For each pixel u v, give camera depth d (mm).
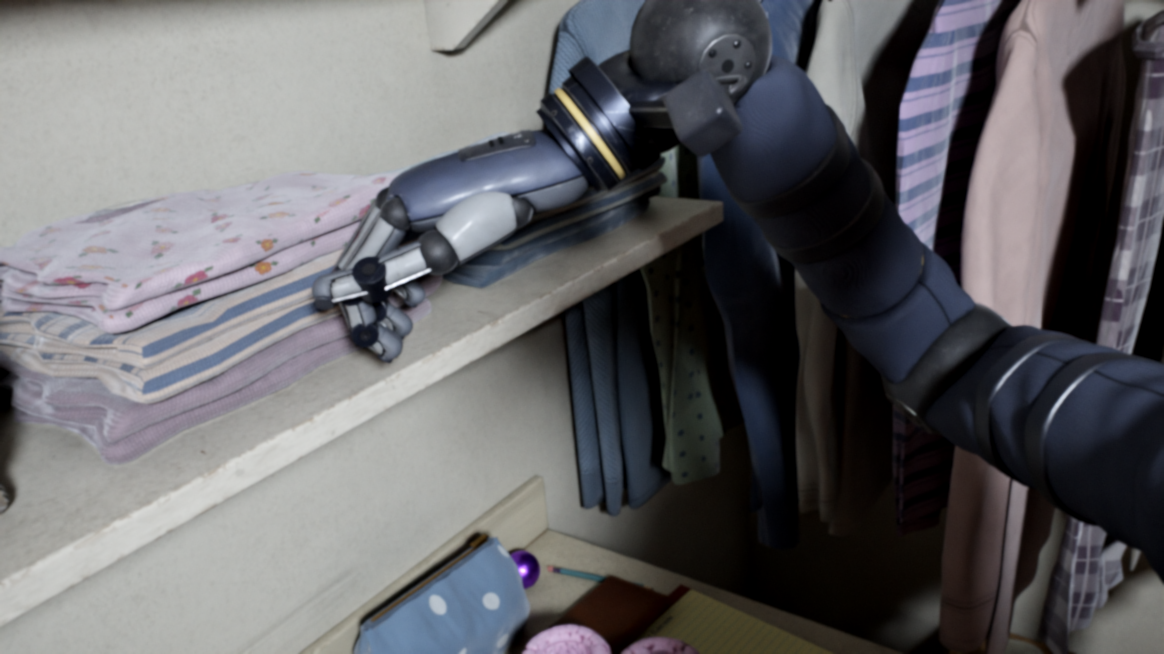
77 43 626
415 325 614
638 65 467
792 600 1720
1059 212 869
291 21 758
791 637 924
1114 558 981
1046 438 468
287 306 513
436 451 983
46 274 454
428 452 973
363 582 925
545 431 1140
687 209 828
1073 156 858
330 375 548
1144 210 758
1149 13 1083
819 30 807
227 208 544
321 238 536
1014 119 727
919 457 941
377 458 914
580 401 1127
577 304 1082
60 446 492
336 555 890
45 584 392
